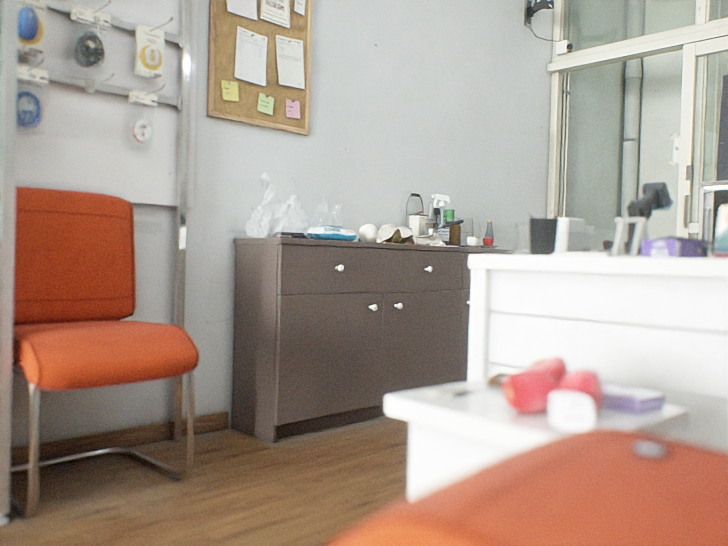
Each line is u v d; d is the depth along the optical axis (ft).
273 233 8.629
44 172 7.016
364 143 10.484
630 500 2.035
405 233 9.987
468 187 12.484
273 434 8.157
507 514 1.907
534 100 14.046
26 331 5.923
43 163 7.006
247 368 8.552
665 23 16.556
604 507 1.971
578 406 3.482
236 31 8.688
